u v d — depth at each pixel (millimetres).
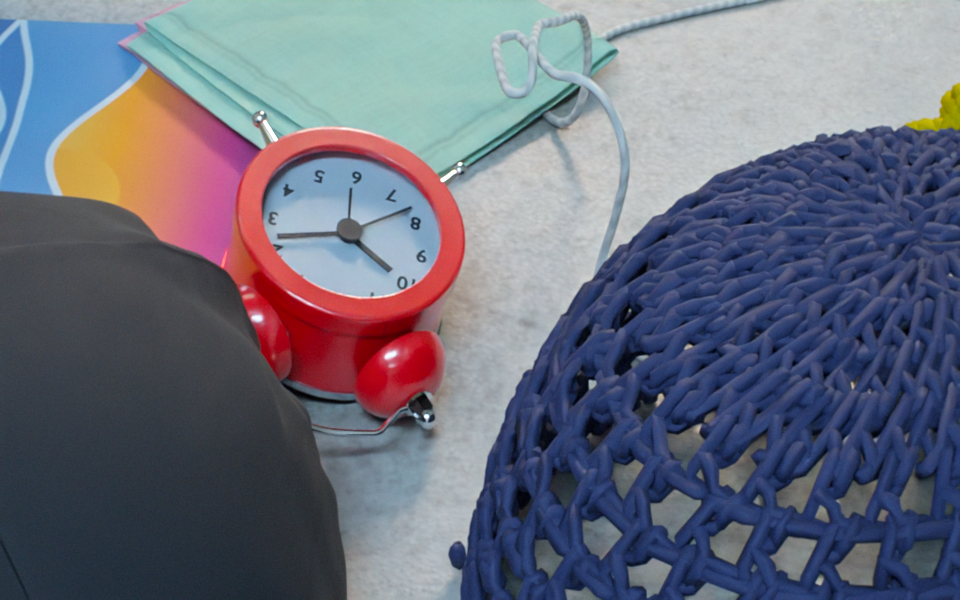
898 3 717
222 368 446
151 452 419
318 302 549
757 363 454
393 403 557
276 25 679
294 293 549
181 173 639
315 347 558
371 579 530
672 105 674
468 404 576
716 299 467
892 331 455
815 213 485
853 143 506
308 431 480
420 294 559
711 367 455
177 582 416
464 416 572
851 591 433
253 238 556
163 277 455
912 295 463
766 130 665
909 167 496
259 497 441
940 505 438
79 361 418
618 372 557
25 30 692
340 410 574
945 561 436
